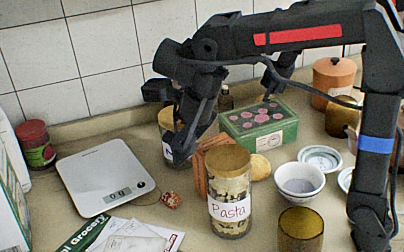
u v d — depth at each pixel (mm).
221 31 651
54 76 1054
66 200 965
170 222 890
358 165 695
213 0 1081
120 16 1028
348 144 948
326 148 1012
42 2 958
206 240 845
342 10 578
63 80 1066
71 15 992
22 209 862
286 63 994
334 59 1116
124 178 982
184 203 930
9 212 786
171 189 968
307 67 1271
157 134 1142
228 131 1027
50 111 1098
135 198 954
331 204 897
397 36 567
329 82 1105
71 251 844
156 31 1076
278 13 639
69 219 917
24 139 1001
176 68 722
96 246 848
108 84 1109
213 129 1141
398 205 881
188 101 752
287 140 1060
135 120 1174
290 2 1152
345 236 828
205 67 689
